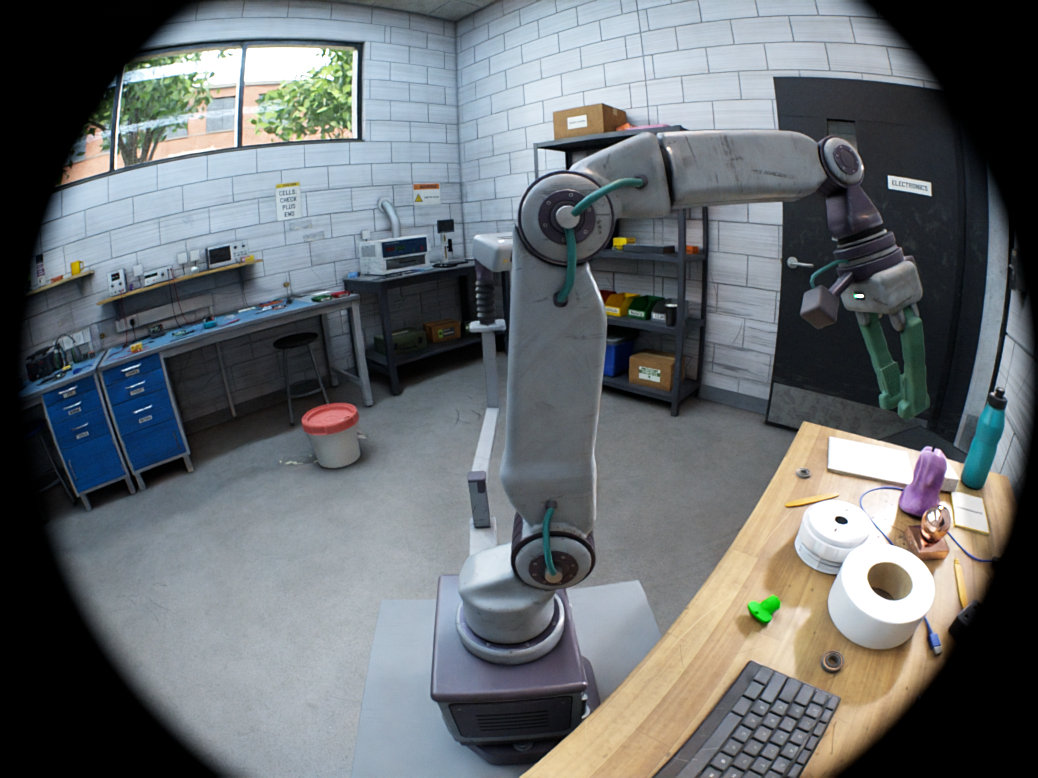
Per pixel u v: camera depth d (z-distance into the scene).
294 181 2.874
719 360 2.792
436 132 3.664
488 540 0.626
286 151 2.751
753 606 0.458
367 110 3.123
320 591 1.405
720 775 0.252
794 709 0.295
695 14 2.041
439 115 3.631
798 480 0.723
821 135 1.754
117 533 1.496
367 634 1.234
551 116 3.100
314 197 3.037
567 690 0.382
